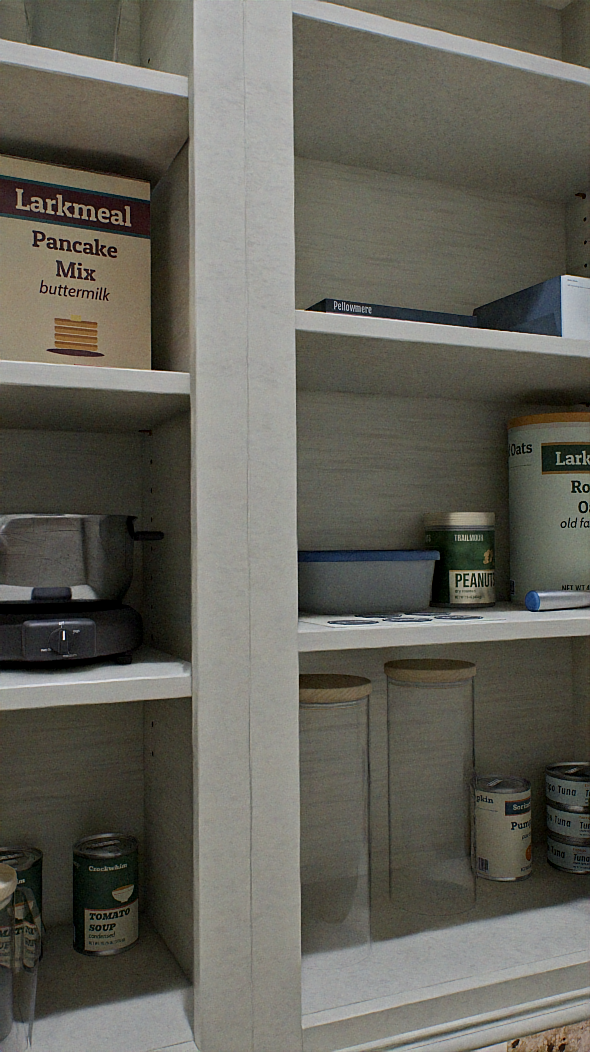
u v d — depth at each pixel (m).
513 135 1.057
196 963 0.741
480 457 1.207
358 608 1.088
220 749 0.743
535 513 1.101
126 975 0.860
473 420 1.204
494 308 1.116
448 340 0.867
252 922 0.750
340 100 0.970
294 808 0.767
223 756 0.744
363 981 0.844
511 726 1.214
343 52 0.876
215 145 0.755
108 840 0.956
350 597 1.125
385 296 1.156
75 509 0.996
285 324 0.776
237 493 0.755
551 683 1.242
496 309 1.112
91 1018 0.782
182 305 0.876
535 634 0.898
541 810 1.230
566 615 0.949
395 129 1.039
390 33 0.851
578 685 1.247
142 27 1.029
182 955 0.873
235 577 0.752
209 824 0.737
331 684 0.897
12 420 0.904
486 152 1.102
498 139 1.067
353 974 0.858
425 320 1.047
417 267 1.176
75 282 0.857
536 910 1.005
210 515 0.745
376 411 1.147
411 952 0.903
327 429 1.119
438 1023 0.817
